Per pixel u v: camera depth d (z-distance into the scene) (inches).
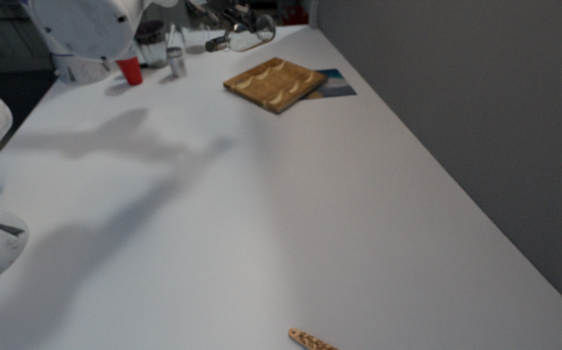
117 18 12.94
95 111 38.19
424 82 31.93
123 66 40.68
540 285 21.49
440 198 27.59
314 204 26.94
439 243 23.98
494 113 24.09
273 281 21.50
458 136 28.19
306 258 22.90
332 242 23.98
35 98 99.63
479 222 25.57
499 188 24.57
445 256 23.11
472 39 25.24
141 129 35.34
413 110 34.49
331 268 22.29
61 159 31.20
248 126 35.96
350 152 32.47
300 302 20.39
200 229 24.81
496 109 23.87
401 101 36.63
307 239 24.18
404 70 35.15
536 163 21.36
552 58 19.51
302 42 56.98
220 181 29.01
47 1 11.84
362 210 26.46
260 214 26.05
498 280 21.71
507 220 24.26
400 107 37.02
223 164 30.85
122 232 24.50
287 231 24.74
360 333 18.96
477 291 21.08
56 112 37.91
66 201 26.93
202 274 21.84
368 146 33.28
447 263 22.66
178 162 31.02
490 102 24.32
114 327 19.11
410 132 35.35
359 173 30.01
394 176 29.73
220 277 21.69
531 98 21.10
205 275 21.79
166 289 20.98
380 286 21.27
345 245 23.78
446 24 27.84
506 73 22.66
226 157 31.67
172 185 28.55
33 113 37.67
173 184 28.65
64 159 31.20
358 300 20.52
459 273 22.07
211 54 52.28
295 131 35.28
